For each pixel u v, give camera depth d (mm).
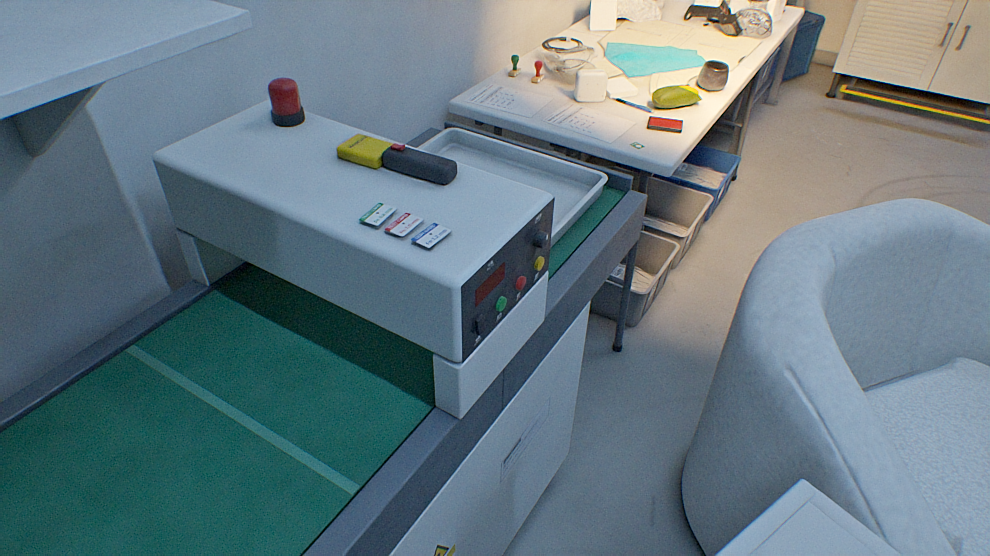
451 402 970
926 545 1062
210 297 1204
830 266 1328
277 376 1058
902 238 1385
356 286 944
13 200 1027
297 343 1116
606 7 2283
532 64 2084
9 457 934
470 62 1991
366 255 891
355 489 900
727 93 1928
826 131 3374
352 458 939
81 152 1091
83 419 987
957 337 1538
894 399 1378
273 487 901
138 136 1167
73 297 1168
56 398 1018
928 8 3219
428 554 1076
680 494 1737
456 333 877
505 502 1361
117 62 626
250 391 1033
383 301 927
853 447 1118
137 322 1140
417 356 1095
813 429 1152
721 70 1889
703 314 2285
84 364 1062
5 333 1089
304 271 1000
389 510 888
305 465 929
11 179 1014
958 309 1507
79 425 979
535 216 952
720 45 2218
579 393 2002
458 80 1970
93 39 654
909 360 1591
